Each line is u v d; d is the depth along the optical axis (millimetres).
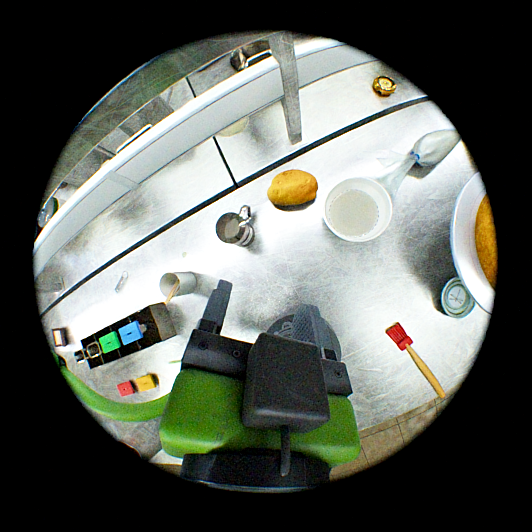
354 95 477
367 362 448
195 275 547
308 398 74
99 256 628
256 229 517
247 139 533
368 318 453
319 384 81
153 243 581
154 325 512
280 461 64
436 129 429
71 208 358
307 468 65
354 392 450
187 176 566
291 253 496
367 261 459
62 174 128
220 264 533
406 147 447
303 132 497
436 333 418
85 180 533
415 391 420
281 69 284
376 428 1217
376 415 436
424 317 426
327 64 301
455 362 402
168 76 107
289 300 492
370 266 457
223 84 289
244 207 456
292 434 79
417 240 436
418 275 433
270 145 518
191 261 552
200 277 544
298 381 79
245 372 97
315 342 136
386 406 432
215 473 60
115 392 598
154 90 111
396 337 429
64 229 400
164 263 570
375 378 442
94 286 628
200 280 544
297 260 492
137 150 322
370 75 468
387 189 454
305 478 61
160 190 584
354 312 460
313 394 76
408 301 435
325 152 488
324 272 478
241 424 77
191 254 552
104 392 610
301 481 59
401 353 433
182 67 105
